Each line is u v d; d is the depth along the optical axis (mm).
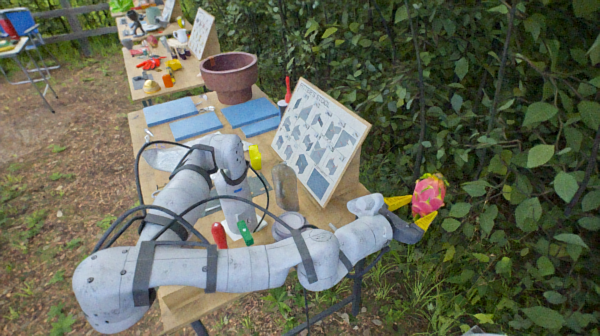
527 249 1139
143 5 3889
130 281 410
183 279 436
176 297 757
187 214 578
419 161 1486
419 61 1184
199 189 623
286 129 1230
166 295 736
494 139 1078
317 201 1027
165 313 771
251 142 1366
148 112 1607
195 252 470
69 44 5348
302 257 485
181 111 1597
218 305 783
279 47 3020
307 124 1128
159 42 2696
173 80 1958
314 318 1314
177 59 2137
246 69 1532
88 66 4589
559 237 899
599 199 913
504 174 1155
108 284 401
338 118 1005
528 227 889
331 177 992
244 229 799
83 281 400
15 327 1522
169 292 741
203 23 2266
